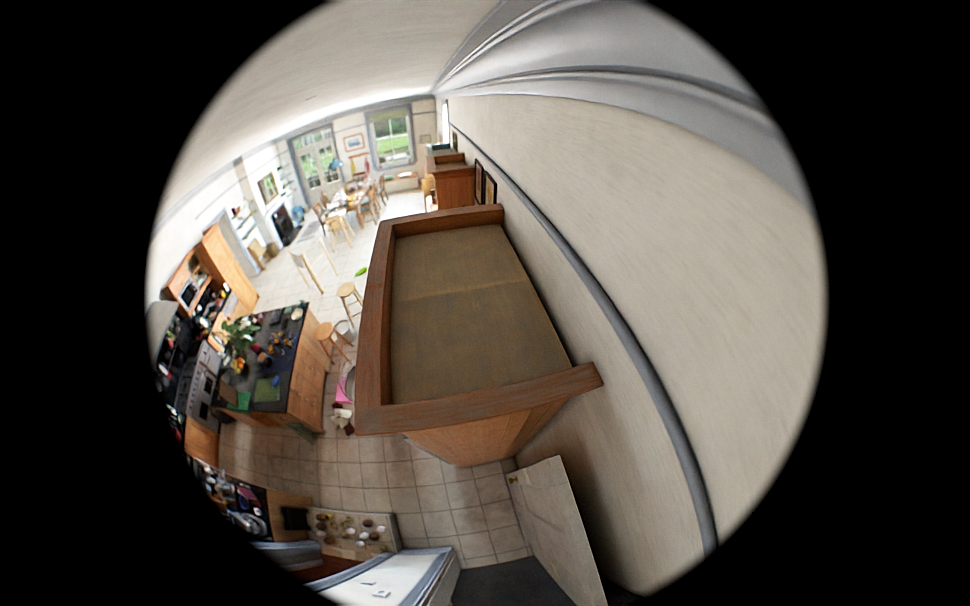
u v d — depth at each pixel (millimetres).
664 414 354
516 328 875
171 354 1382
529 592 1123
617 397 558
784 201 105
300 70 321
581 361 746
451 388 718
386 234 1142
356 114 5282
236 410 1589
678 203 298
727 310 239
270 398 1783
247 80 169
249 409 1628
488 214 1309
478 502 2007
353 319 3713
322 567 933
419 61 723
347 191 5814
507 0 169
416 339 839
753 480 119
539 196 836
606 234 522
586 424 740
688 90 159
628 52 205
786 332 130
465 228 1334
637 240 424
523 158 887
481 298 974
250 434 2070
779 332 142
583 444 766
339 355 3009
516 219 1140
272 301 3973
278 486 1681
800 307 105
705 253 268
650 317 422
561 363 775
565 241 724
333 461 2159
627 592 261
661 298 386
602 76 305
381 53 460
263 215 4413
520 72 601
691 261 300
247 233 3965
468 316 912
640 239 414
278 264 4874
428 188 5275
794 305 116
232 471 1495
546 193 776
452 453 1297
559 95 491
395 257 1161
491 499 2033
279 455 2011
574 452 848
